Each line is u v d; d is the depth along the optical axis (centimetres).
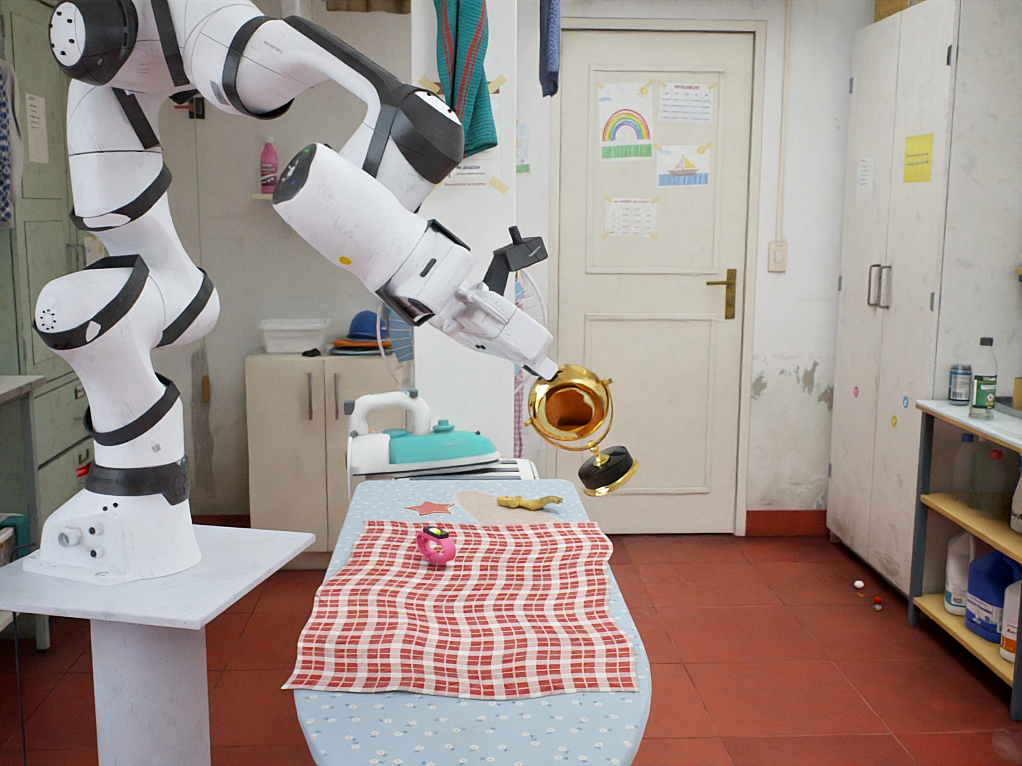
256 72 112.3
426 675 108.9
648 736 273.7
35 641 331.1
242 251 413.5
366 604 128.6
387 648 115.7
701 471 439.1
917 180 348.0
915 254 349.8
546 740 96.2
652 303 426.9
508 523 162.4
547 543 152.5
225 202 410.2
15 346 318.4
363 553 147.4
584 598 130.9
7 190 291.6
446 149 104.5
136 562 134.3
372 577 138.1
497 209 208.3
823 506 441.8
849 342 408.4
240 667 313.3
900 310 361.6
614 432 434.6
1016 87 326.7
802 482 439.7
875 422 383.4
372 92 106.5
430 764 91.9
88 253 373.7
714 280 426.7
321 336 392.6
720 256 425.3
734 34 411.7
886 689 301.3
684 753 265.2
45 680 304.0
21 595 128.9
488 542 152.8
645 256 423.8
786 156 418.0
